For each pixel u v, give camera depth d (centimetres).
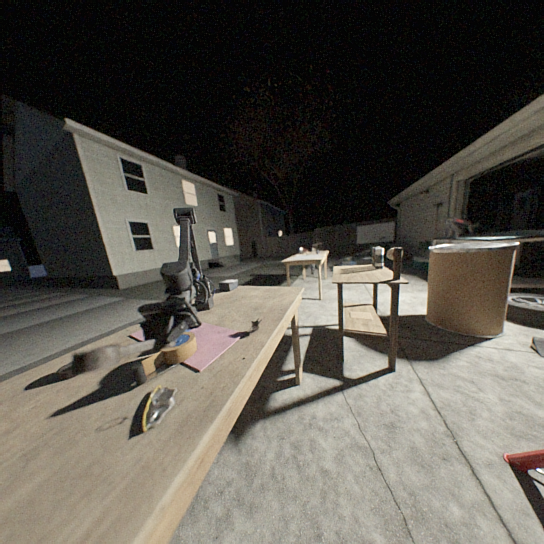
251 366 46.3
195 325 38.4
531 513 61.8
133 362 53.8
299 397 117.8
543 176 519.4
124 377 47.4
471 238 256.6
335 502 69.4
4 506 23.8
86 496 23.9
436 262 175.5
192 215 72.3
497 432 86.5
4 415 39.0
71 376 49.3
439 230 428.5
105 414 36.5
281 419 104.4
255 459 86.2
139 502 22.8
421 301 250.6
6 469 28.3
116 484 24.8
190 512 70.9
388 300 267.4
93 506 22.8
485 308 153.3
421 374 125.6
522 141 234.2
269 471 81.1
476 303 155.3
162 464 26.6
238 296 114.5
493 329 155.3
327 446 88.3
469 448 81.5
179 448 28.6
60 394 43.6
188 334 56.8
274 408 111.9
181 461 26.8
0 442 32.9
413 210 569.6
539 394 102.6
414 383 118.9
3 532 21.4
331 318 228.2
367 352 155.2
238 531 64.9
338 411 105.5
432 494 68.7
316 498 71.0
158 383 43.7
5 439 33.4
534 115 193.8
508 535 58.0
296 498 71.6
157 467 26.3
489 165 286.1
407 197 590.1
